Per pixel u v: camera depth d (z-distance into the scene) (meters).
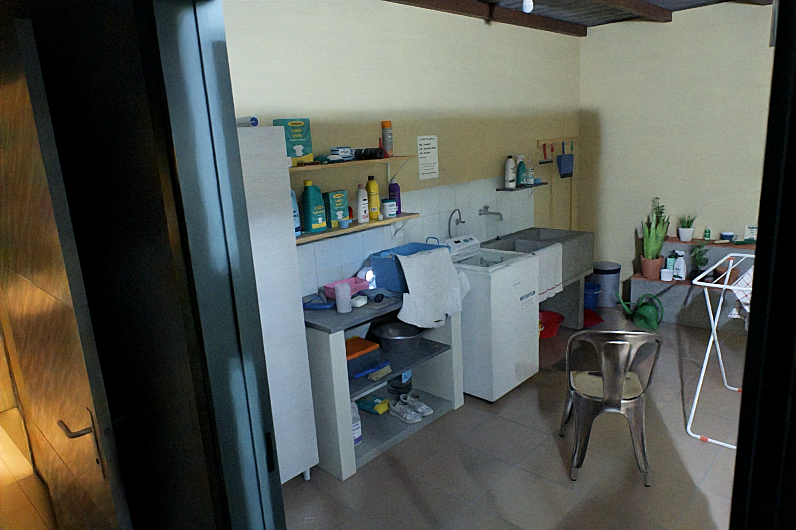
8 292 2.090
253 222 2.489
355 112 3.434
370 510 2.707
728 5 4.546
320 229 3.115
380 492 2.840
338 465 2.946
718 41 4.646
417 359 3.345
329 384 2.844
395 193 3.600
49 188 1.341
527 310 3.815
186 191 1.196
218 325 1.291
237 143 1.271
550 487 2.799
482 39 4.284
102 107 1.392
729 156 4.768
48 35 1.550
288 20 3.008
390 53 3.591
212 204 1.244
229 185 1.258
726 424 3.274
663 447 3.082
